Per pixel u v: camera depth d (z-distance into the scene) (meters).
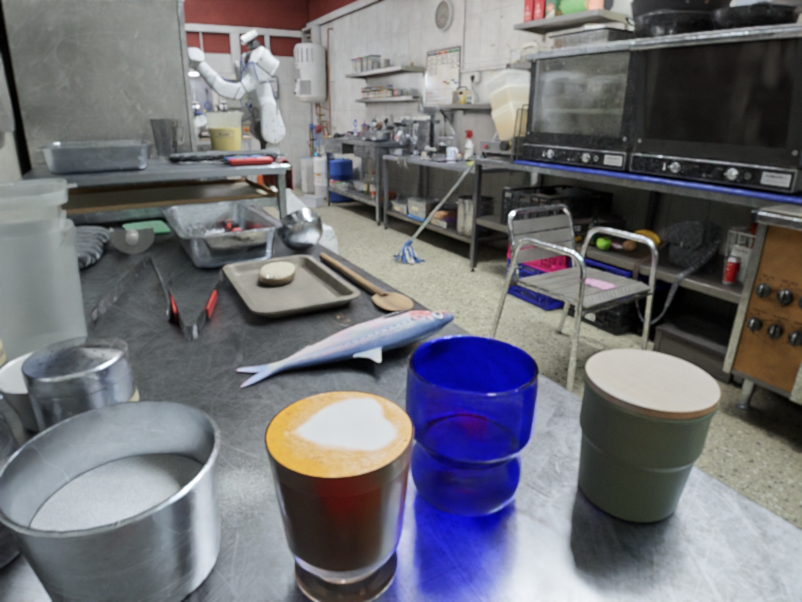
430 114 4.611
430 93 5.035
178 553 0.250
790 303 1.703
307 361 0.509
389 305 0.678
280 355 0.545
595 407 0.313
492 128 4.346
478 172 3.553
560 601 0.266
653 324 2.707
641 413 0.286
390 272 3.794
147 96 1.529
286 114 7.810
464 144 4.726
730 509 0.328
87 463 0.306
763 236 1.736
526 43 3.538
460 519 0.324
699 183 2.155
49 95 1.400
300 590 0.272
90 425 0.304
